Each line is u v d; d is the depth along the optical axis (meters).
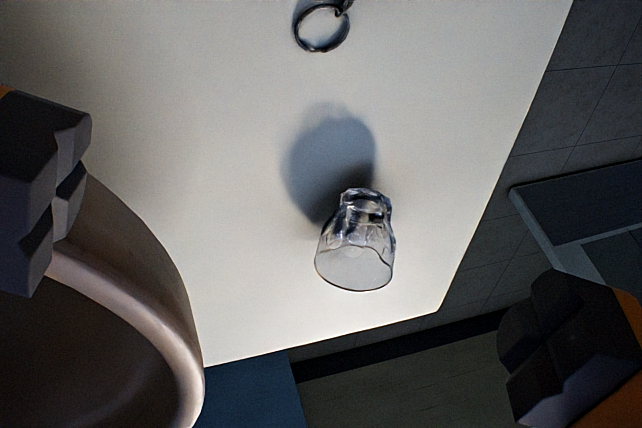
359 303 0.449
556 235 1.625
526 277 2.409
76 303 0.248
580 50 1.344
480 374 2.399
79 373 0.257
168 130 0.251
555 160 1.722
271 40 0.229
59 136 0.055
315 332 0.469
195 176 0.280
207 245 0.329
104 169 0.257
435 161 0.328
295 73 0.247
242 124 0.262
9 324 0.267
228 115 0.255
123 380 0.241
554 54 1.331
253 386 1.675
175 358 0.160
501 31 0.260
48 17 0.189
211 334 0.419
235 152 0.275
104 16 0.197
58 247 0.110
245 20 0.217
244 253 0.346
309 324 0.453
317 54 0.242
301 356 2.358
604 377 0.064
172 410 0.206
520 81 0.293
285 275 0.381
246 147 0.274
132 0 0.195
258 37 0.226
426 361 2.429
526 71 0.288
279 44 0.231
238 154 0.277
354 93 0.267
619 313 0.069
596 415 0.068
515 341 0.077
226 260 0.347
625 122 1.667
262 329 0.436
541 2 0.252
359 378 2.361
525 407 0.070
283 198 0.315
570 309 0.070
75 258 0.113
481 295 2.411
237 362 1.723
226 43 0.223
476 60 0.271
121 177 0.265
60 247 0.110
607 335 0.064
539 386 0.069
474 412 2.283
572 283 0.070
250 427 1.591
